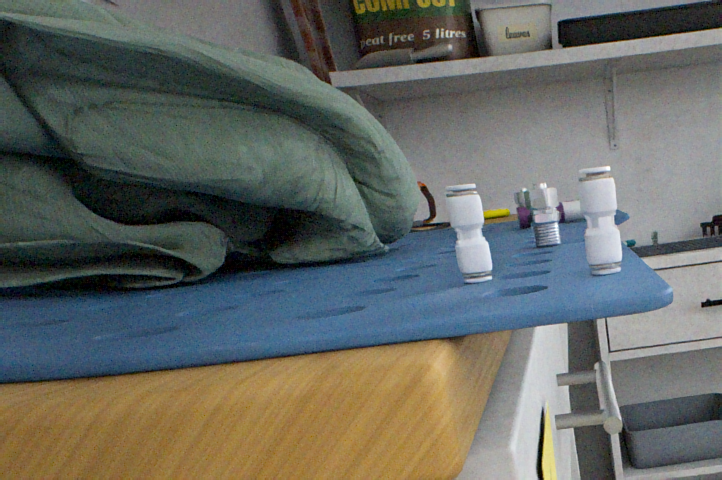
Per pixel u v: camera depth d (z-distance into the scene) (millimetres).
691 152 1506
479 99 1443
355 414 141
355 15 1272
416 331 162
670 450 1444
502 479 180
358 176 373
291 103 331
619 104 1463
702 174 1523
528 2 1279
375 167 368
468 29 1299
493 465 178
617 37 1242
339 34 1390
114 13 328
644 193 1528
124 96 294
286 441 143
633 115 1472
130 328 205
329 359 154
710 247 1292
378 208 383
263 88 318
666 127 1485
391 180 374
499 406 213
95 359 160
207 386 141
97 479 143
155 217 357
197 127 313
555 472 306
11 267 329
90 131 289
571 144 1484
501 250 347
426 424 143
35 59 270
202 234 345
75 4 317
